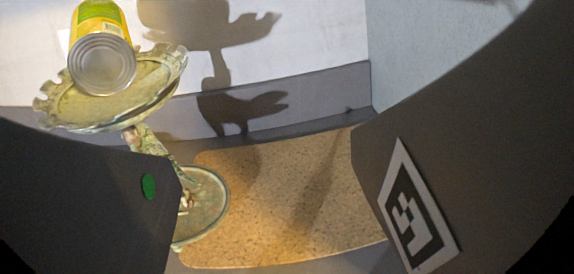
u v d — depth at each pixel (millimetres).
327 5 517
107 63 288
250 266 253
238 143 504
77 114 266
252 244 287
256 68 526
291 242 284
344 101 539
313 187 373
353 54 541
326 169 405
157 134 515
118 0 477
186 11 494
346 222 300
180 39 502
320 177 390
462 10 257
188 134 521
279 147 473
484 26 226
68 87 305
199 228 302
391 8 419
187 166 425
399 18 398
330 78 526
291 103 528
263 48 520
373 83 532
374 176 53
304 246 275
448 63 290
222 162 452
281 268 248
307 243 279
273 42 520
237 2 500
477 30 236
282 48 524
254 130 532
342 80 529
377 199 52
